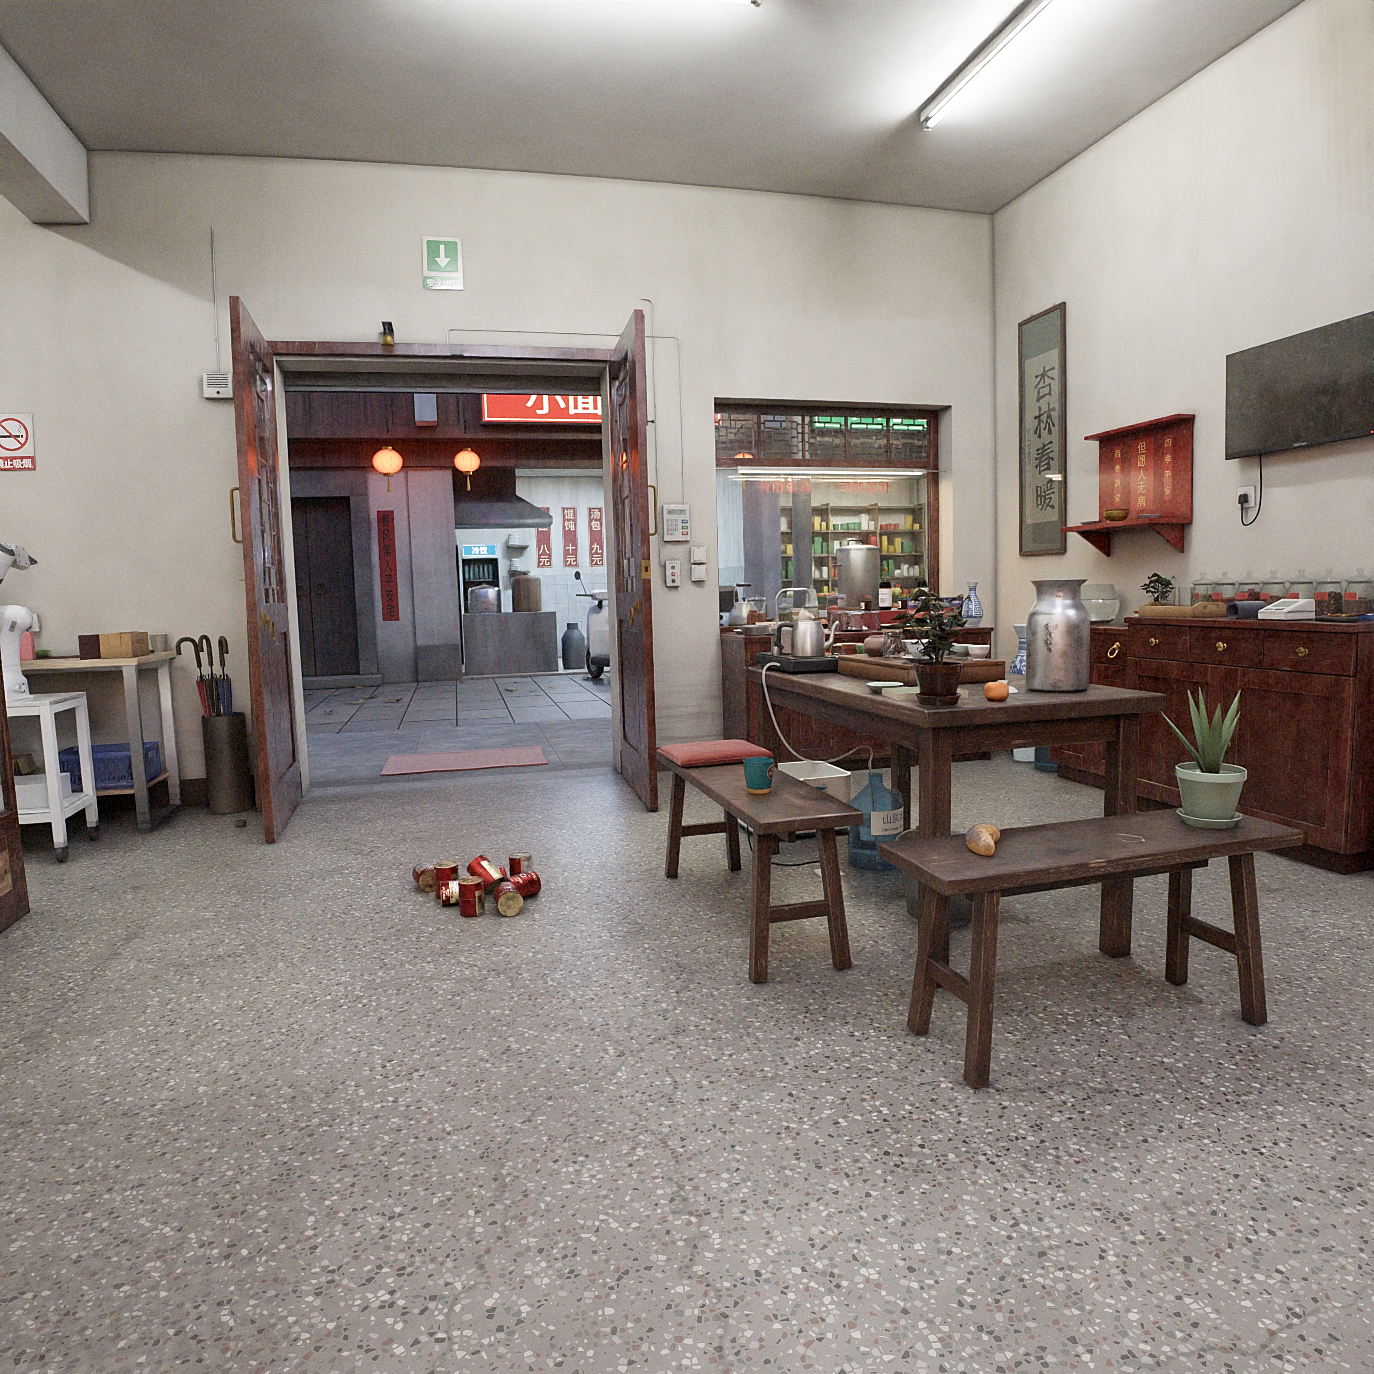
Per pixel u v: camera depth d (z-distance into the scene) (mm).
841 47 3589
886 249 5170
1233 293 3685
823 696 2696
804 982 2305
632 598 4358
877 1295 1247
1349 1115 1604
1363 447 3176
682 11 3333
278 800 3913
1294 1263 1250
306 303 4438
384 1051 1994
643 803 4351
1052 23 3417
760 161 4596
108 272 4198
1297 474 3456
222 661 4252
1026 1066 1852
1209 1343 1122
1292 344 3349
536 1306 1244
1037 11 3273
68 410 4214
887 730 2426
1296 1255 1266
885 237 5161
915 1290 1253
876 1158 1566
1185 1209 1387
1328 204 3222
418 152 4369
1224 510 3820
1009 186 4921
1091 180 4465
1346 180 3141
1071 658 2345
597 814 4156
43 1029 2096
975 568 5503
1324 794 2973
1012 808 4032
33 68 3423
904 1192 1471
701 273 4917
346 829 3987
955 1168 1528
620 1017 2140
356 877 3284
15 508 4196
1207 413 3872
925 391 5312
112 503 4304
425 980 2373
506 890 2856
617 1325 1207
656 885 3118
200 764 4518
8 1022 2130
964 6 3316
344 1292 1271
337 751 6101
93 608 4326
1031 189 4939
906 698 2304
